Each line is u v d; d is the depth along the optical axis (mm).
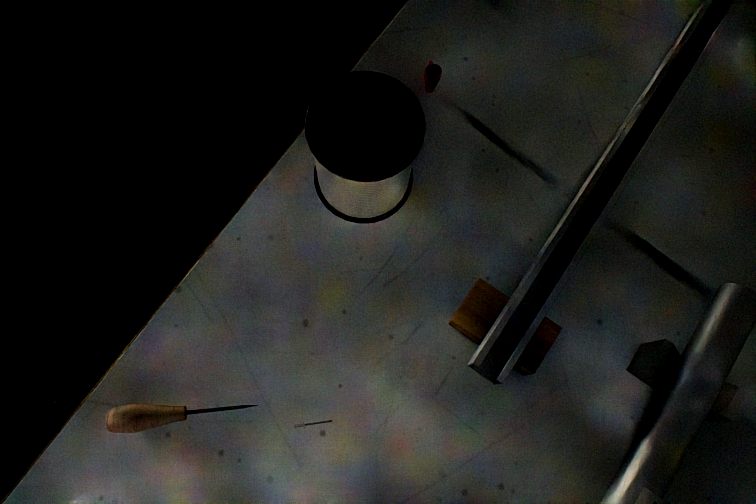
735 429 530
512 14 635
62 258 1471
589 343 547
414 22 629
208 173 1539
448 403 530
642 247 572
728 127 607
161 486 505
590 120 605
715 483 518
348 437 520
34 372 1399
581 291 559
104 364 1408
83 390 1392
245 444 516
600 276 563
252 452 514
